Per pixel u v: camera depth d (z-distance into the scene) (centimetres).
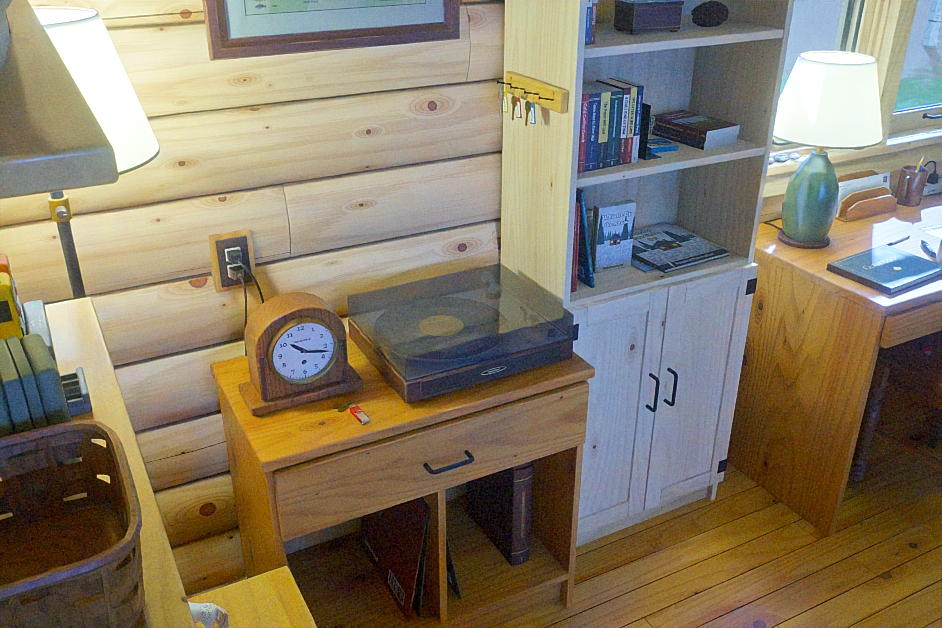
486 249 225.4
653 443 236.8
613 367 218.5
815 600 227.5
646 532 251.3
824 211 241.7
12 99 59.1
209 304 195.7
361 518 233.4
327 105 191.7
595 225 214.7
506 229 221.2
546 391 207.3
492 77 208.3
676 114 225.2
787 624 220.2
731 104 221.9
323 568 221.5
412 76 197.6
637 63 222.2
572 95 182.8
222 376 190.0
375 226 208.1
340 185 200.5
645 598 228.2
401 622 205.4
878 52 267.2
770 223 263.0
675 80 230.1
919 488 269.3
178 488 213.2
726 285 225.0
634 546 246.0
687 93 233.8
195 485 214.9
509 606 218.8
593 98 189.7
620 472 236.2
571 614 223.3
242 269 192.2
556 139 191.8
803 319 240.1
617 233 217.3
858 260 234.5
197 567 222.9
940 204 280.7
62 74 66.6
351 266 209.4
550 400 189.2
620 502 241.4
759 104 213.6
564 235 197.2
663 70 226.9
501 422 185.0
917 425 300.3
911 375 240.3
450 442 180.5
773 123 212.5
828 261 239.0
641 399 227.2
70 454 85.7
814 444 246.2
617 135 196.9
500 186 219.7
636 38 190.8
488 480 223.7
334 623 205.1
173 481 211.0
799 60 230.6
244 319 201.3
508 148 211.5
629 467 237.2
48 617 68.3
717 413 245.9
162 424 205.4
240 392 180.6
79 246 177.8
